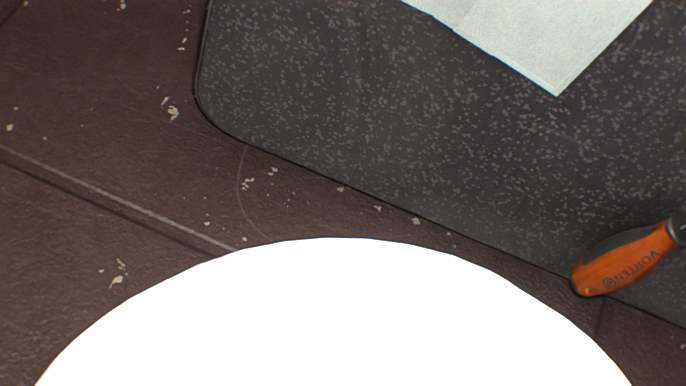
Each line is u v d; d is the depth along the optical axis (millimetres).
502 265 596
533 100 494
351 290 90
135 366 82
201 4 666
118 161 577
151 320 92
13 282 516
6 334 498
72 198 555
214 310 89
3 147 564
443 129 528
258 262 99
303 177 601
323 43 512
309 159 578
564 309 587
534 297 587
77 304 518
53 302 515
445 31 482
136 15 647
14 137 570
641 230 517
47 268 526
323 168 579
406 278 95
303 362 76
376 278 94
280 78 539
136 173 575
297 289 91
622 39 451
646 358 579
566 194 532
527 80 487
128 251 544
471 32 471
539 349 88
